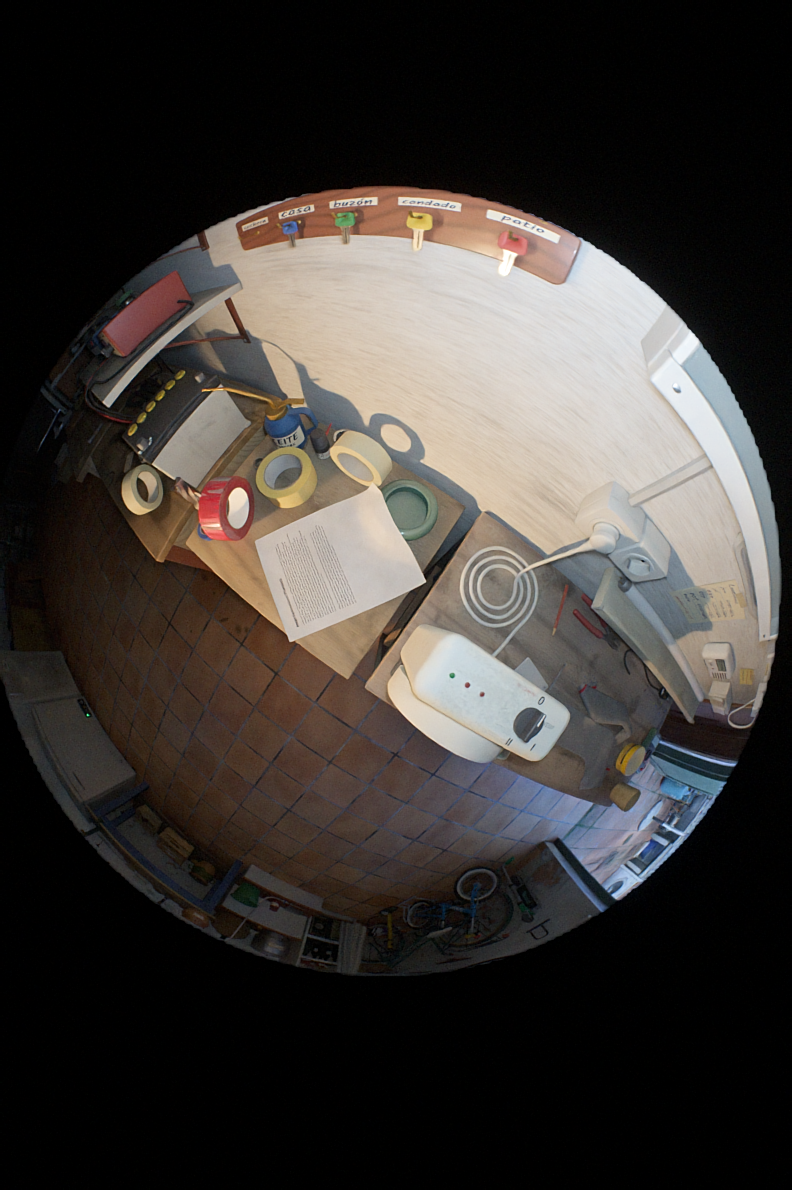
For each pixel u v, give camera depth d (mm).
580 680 445
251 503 477
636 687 439
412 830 1157
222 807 1153
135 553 1358
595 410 176
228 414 419
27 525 1232
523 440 286
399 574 480
